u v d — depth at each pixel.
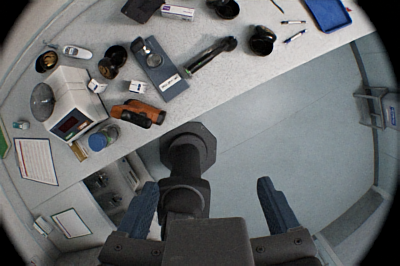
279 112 1.515
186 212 0.631
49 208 0.721
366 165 1.637
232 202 1.690
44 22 0.442
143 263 0.073
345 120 1.521
